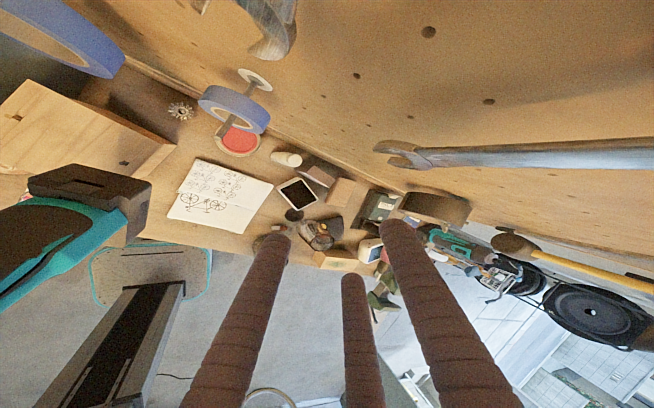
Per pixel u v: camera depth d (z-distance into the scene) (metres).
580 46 0.065
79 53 0.158
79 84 0.359
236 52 0.155
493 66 0.084
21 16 0.128
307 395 2.454
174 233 0.513
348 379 0.094
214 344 0.069
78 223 0.181
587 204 0.180
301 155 0.560
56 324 1.229
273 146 0.525
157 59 0.248
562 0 0.056
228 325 0.073
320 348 2.228
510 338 4.585
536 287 2.089
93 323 1.303
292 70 0.149
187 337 1.584
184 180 0.463
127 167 0.309
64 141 0.275
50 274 0.161
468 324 0.059
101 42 0.158
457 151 0.093
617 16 0.055
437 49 0.086
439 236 0.763
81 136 0.280
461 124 0.134
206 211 0.512
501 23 0.067
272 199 0.574
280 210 0.594
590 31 0.060
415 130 0.168
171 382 1.677
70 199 0.194
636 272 0.518
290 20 0.054
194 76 0.258
